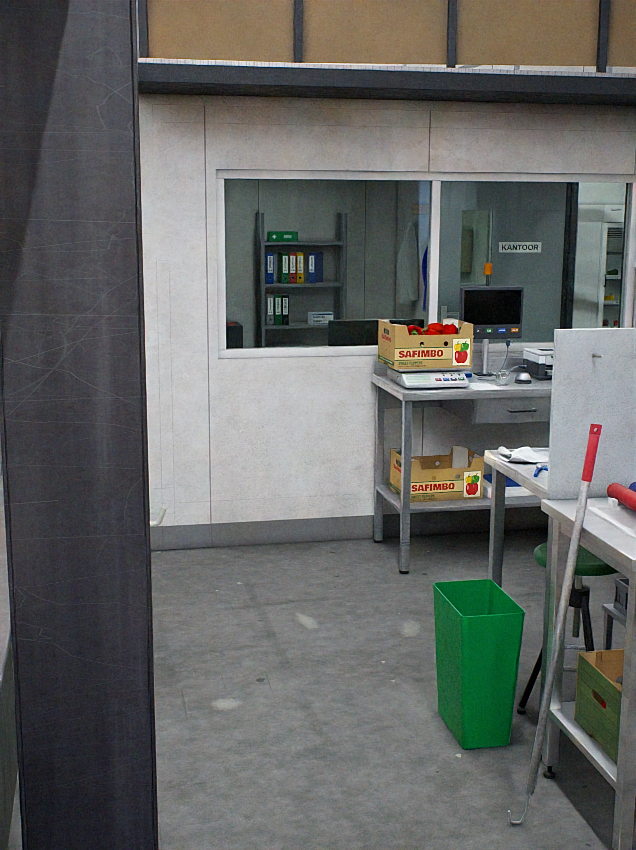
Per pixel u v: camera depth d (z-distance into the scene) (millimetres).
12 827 3177
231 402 5663
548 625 3394
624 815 2956
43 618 624
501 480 3909
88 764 647
